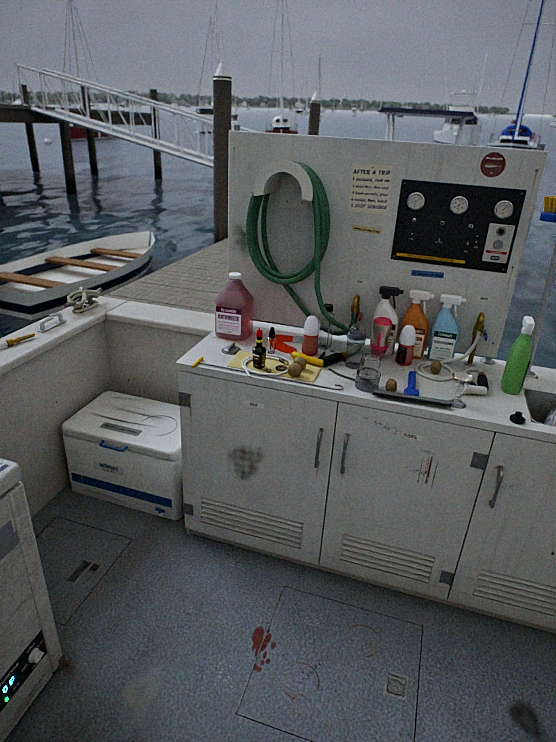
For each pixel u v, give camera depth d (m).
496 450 1.624
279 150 1.897
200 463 2.034
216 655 1.751
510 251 1.795
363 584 2.058
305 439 1.831
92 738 1.491
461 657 1.786
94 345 2.533
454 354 2.060
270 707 1.601
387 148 1.783
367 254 1.957
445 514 1.782
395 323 1.968
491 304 1.893
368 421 1.722
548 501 1.641
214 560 2.133
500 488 1.675
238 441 1.928
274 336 1.939
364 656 1.774
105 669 1.684
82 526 2.269
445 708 1.622
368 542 1.944
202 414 1.928
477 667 1.754
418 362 1.971
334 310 2.092
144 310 2.574
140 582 2.012
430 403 1.652
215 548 2.193
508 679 1.719
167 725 1.536
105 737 1.496
